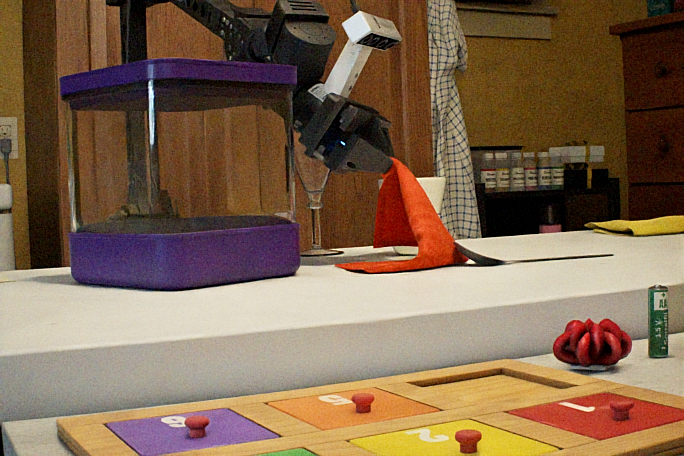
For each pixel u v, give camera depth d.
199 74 0.878
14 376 0.574
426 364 0.689
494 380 0.621
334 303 0.751
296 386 0.649
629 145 2.874
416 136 2.589
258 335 0.638
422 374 0.627
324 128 1.033
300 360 0.650
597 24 3.567
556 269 0.933
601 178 3.171
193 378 0.620
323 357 0.657
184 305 0.771
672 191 2.719
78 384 0.590
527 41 3.436
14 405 0.574
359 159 1.051
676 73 2.674
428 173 2.606
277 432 0.495
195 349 0.621
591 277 0.850
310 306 0.739
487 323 0.710
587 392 0.549
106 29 2.250
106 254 0.921
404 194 1.029
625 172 3.595
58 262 2.288
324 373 0.657
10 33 2.715
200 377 0.622
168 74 0.858
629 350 0.657
